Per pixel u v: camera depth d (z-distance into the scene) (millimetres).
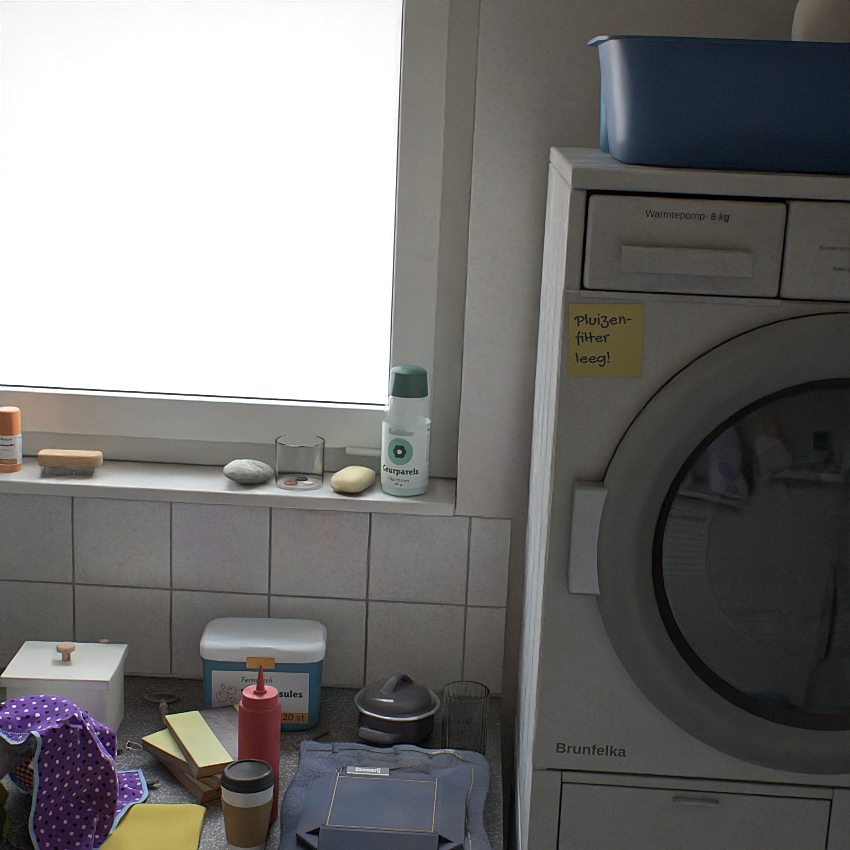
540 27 1942
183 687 2157
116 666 1951
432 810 1693
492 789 1884
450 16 2031
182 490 2072
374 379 2170
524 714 1806
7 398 2176
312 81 2069
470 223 2010
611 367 1445
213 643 1994
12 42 2076
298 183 2105
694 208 1401
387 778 1766
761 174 1396
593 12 1934
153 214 2126
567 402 1457
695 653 1487
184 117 2090
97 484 2079
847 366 1389
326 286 2140
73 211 2131
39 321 2173
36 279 2158
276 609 2153
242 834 1677
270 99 2078
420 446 2067
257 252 2132
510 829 2077
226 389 2185
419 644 2156
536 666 1567
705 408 1403
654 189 1399
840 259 1406
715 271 1389
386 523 2113
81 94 2089
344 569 2133
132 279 2151
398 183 2071
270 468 2131
